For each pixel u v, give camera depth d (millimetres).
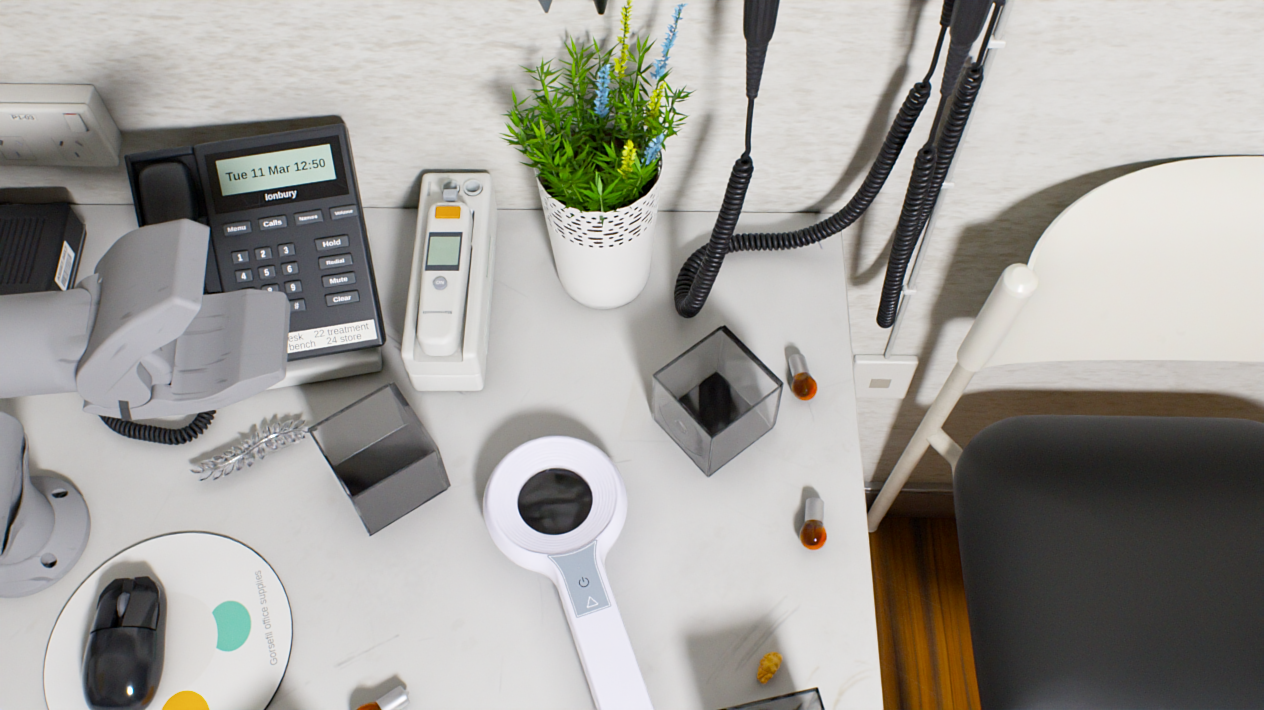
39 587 967
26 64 1015
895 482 1553
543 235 1152
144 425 1035
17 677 936
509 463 985
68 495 1001
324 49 991
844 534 988
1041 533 1244
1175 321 1159
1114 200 1068
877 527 1766
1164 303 1142
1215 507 1252
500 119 1060
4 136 1045
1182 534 1234
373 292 1053
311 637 949
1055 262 1080
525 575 974
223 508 1008
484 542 989
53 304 729
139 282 693
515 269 1132
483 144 1090
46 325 721
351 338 1054
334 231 1043
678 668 932
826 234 1109
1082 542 1233
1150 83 1001
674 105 1039
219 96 1043
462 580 972
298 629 953
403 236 1154
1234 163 1069
